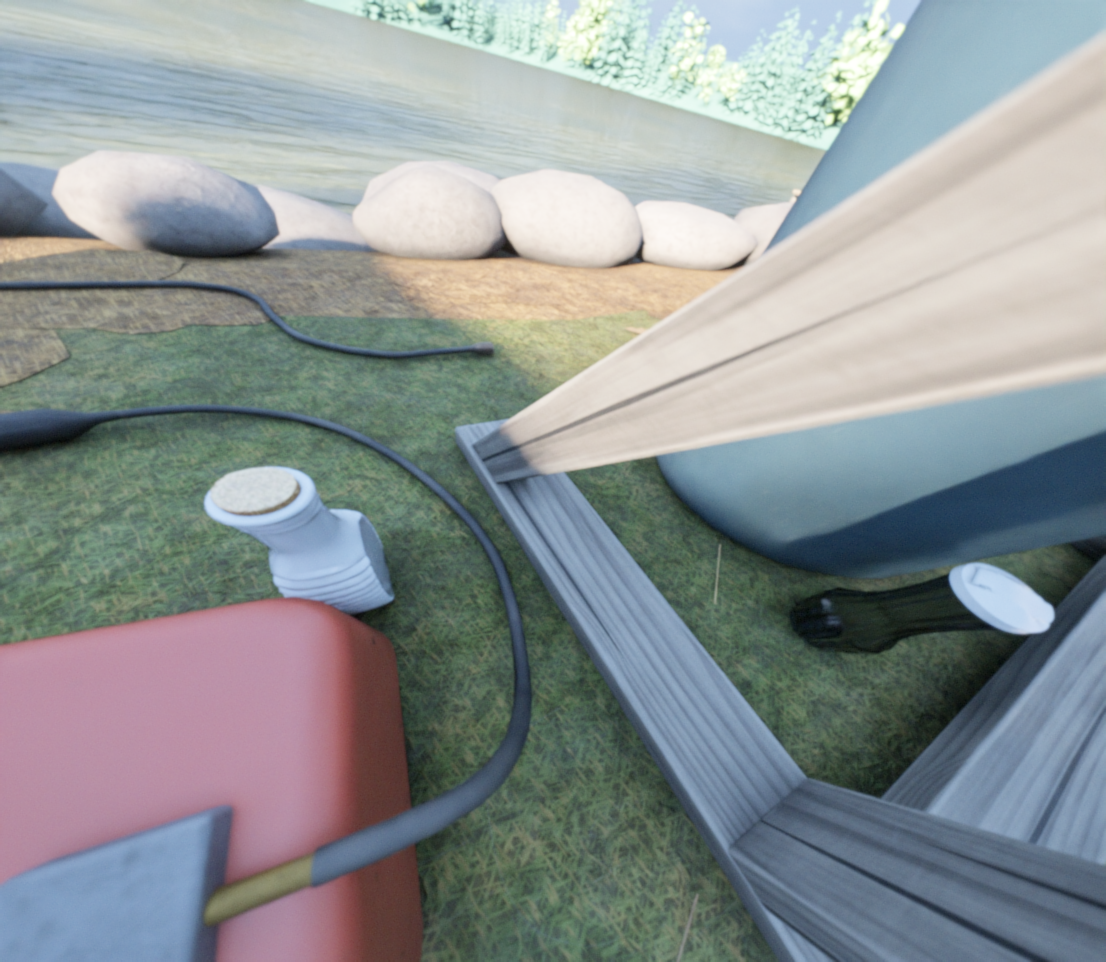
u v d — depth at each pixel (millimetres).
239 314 586
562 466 248
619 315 862
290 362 535
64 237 939
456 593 358
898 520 315
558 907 237
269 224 776
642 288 1009
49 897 105
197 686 154
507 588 356
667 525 466
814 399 99
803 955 219
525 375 626
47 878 108
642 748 303
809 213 276
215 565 334
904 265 75
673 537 455
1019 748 290
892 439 266
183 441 414
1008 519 277
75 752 135
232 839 128
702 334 120
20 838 120
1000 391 72
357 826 147
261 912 119
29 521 329
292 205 1046
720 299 110
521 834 256
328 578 244
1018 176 60
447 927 223
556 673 328
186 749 141
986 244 65
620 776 288
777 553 430
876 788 316
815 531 371
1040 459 228
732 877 251
